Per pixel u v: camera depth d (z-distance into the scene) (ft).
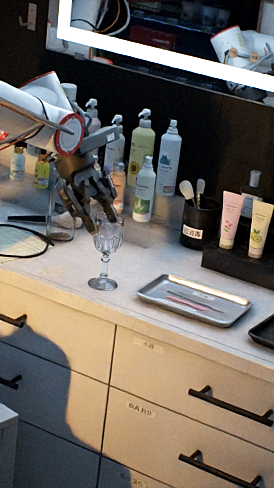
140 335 6.953
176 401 6.949
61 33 8.461
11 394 7.658
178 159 8.020
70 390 7.373
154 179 7.871
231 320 6.839
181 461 7.058
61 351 7.321
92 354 7.193
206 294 7.270
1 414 6.229
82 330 7.181
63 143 6.552
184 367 6.846
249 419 6.704
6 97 6.064
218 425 6.834
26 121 6.256
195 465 6.827
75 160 6.973
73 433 7.463
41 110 6.353
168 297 7.145
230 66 7.812
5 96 6.056
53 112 6.470
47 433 7.585
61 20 8.429
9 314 7.467
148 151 8.078
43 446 7.636
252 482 6.698
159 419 7.057
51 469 7.656
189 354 6.800
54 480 7.669
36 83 6.937
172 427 7.021
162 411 7.027
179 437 7.014
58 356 7.346
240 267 7.562
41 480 7.733
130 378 7.087
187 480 7.074
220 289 7.253
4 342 7.581
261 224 7.495
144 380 7.033
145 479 7.250
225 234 7.637
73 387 7.353
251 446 6.751
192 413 6.911
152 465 7.188
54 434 7.573
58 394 7.437
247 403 6.680
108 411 7.255
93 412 7.323
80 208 6.954
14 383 7.444
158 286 7.298
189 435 6.969
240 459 6.819
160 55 8.074
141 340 6.958
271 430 6.645
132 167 8.131
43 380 7.472
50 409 7.511
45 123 5.907
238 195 7.559
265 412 6.632
